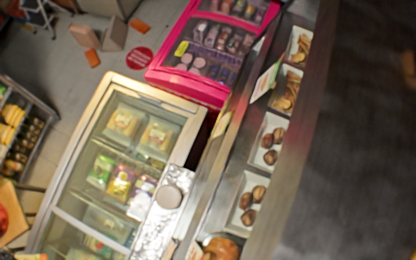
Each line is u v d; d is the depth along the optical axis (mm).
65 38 2534
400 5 444
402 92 371
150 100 1388
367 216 308
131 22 2515
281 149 420
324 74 384
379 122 352
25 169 2065
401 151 338
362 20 418
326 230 304
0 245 1073
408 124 352
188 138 1302
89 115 1336
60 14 2661
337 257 292
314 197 318
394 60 391
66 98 2296
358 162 333
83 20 2613
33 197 1987
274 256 295
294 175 343
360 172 328
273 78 635
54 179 1220
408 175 326
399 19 428
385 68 385
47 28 2595
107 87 1400
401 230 300
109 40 2277
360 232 302
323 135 345
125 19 2501
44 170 2069
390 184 322
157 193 1116
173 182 1189
